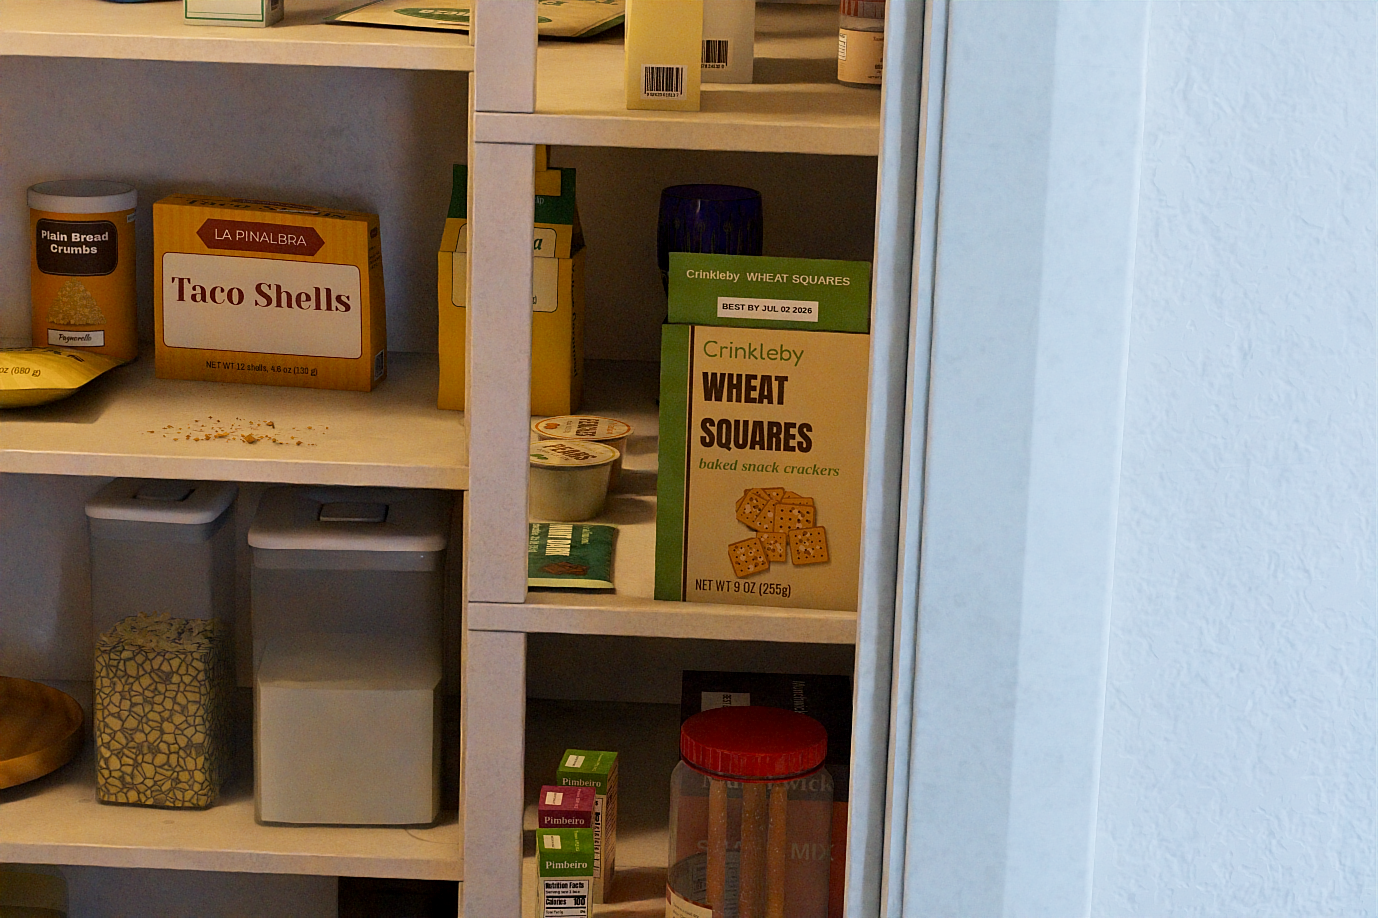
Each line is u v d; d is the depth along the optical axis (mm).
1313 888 943
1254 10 877
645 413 2492
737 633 1965
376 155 2652
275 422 2422
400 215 2664
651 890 2334
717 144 1887
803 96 2008
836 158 2641
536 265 2437
